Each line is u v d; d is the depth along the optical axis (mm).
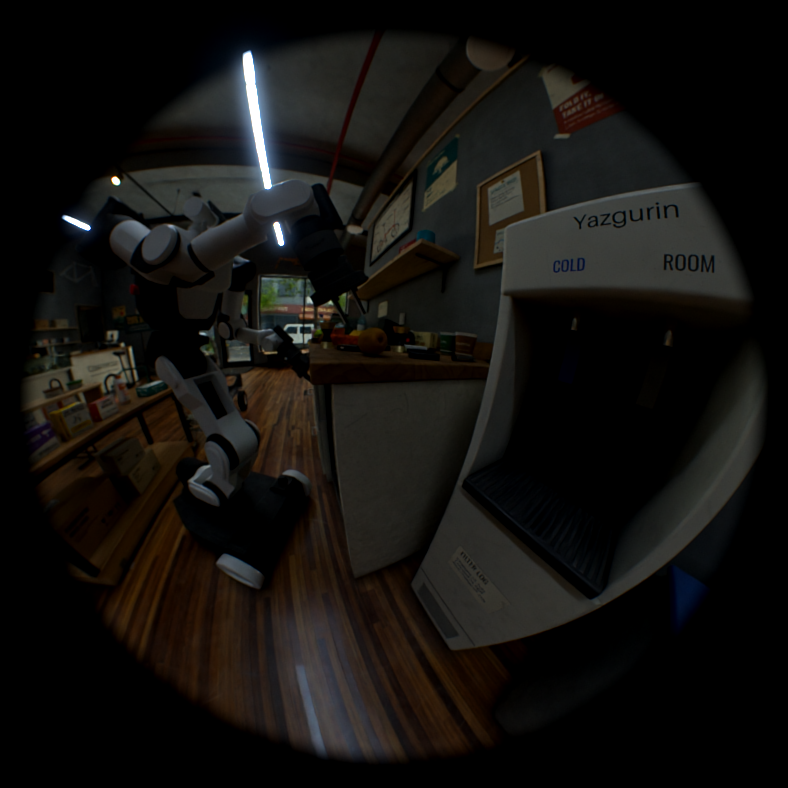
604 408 176
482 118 293
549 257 137
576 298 131
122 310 1903
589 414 197
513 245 170
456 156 494
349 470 339
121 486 352
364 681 195
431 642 318
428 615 413
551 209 296
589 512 179
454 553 309
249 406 1990
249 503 638
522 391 288
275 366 4669
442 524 349
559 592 117
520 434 310
